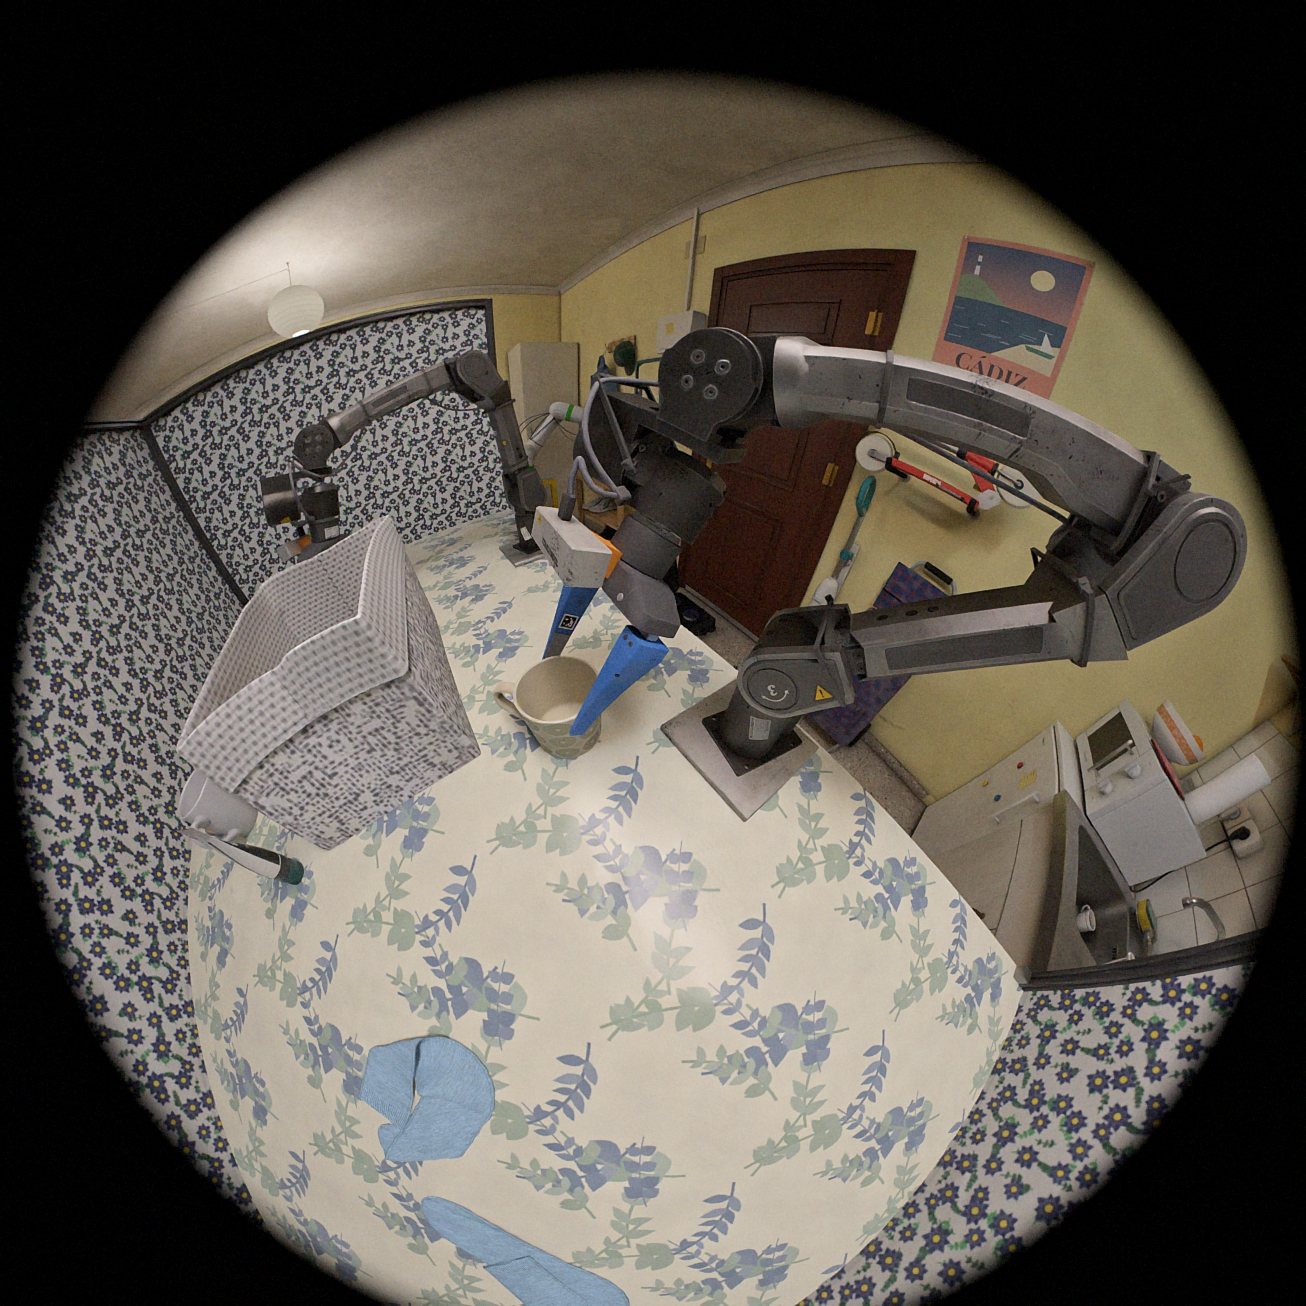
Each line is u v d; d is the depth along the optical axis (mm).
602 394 133
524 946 207
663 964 210
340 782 205
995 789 733
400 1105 85
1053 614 79
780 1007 185
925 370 54
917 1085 110
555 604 492
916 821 1207
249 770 123
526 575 554
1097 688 415
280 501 172
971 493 576
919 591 875
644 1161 94
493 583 534
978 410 52
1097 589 51
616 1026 174
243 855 119
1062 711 558
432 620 379
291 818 167
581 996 188
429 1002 158
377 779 235
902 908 233
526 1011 173
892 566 984
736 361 89
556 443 2158
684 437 141
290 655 129
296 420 239
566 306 1250
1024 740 727
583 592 268
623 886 250
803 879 258
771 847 278
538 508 181
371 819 245
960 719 975
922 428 77
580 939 218
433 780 284
